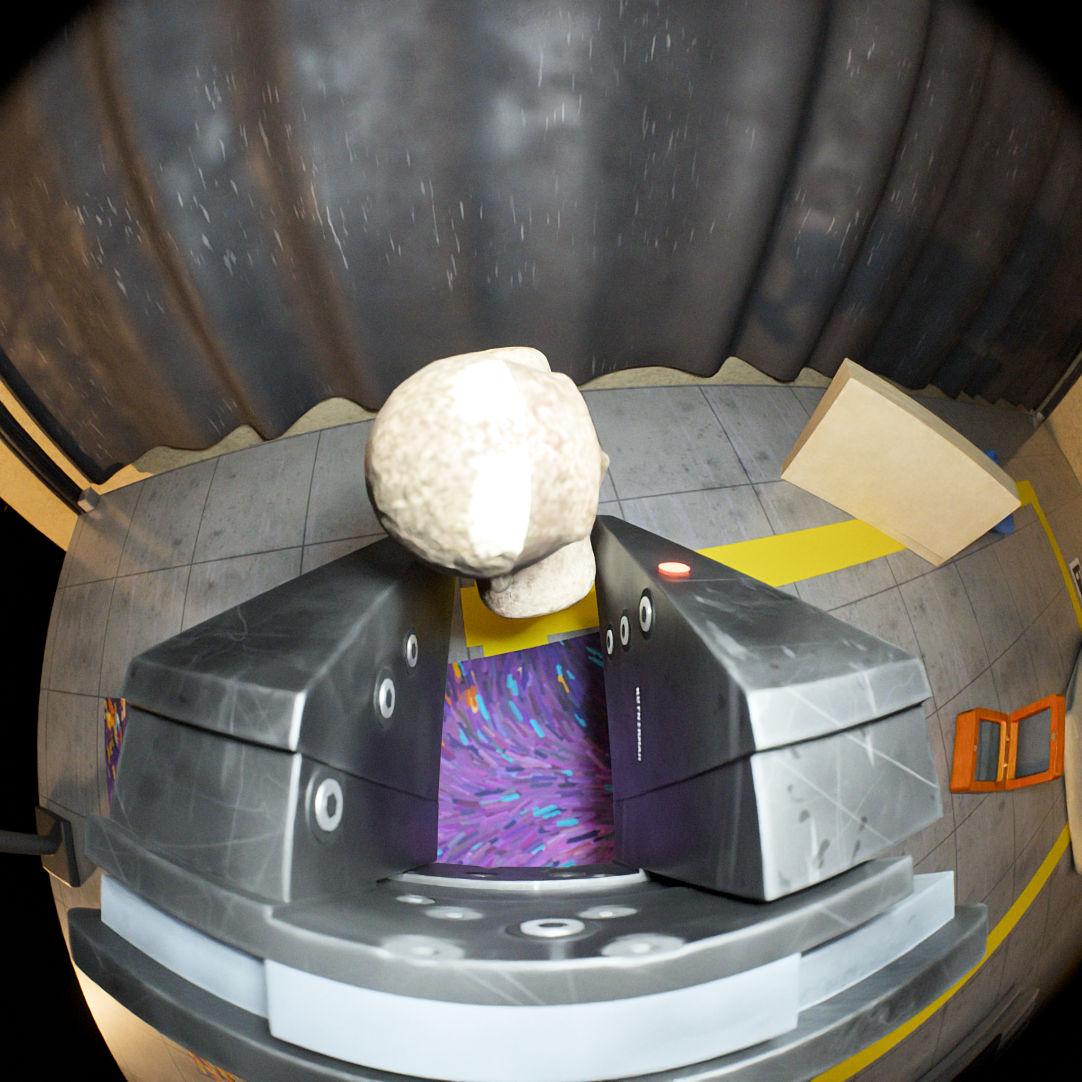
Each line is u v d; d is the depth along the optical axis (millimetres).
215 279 177
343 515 262
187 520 260
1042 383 347
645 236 227
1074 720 128
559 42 101
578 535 52
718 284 258
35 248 85
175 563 241
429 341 280
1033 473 318
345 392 312
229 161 127
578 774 187
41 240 83
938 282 238
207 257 162
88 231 101
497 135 150
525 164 167
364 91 116
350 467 281
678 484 275
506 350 93
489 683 210
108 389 225
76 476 301
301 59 82
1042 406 415
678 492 272
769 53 95
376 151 151
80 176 68
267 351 246
